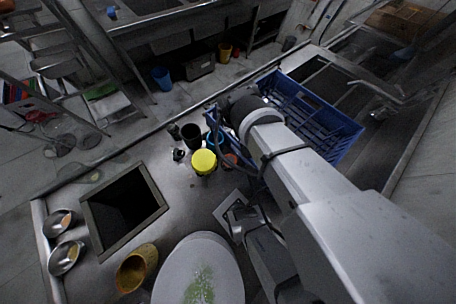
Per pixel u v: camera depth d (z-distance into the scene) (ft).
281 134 0.384
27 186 3.983
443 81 1.490
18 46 7.118
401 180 1.156
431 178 0.994
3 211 3.670
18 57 6.702
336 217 0.198
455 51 1.924
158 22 3.545
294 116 2.086
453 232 0.699
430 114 1.509
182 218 1.398
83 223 1.344
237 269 1.001
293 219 0.228
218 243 1.069
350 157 1.794
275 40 8.149
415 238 0.173
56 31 3.716
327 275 0.171
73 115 3.549
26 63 6.516
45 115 3.314
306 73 3.311
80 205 1.384
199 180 1.583
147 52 5.806
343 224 0.190
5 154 4.404
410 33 3.246
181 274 0.995
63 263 1.179
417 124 1.460
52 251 1.204
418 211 0.884
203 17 4.254
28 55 6.803
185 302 0.928
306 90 1.924
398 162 1.222
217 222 1.392
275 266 0.478
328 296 0.174
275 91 2.317
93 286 1.141
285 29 7.554
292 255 0.249
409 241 0.170
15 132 3.529
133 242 1.289
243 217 0.956
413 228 0.182
